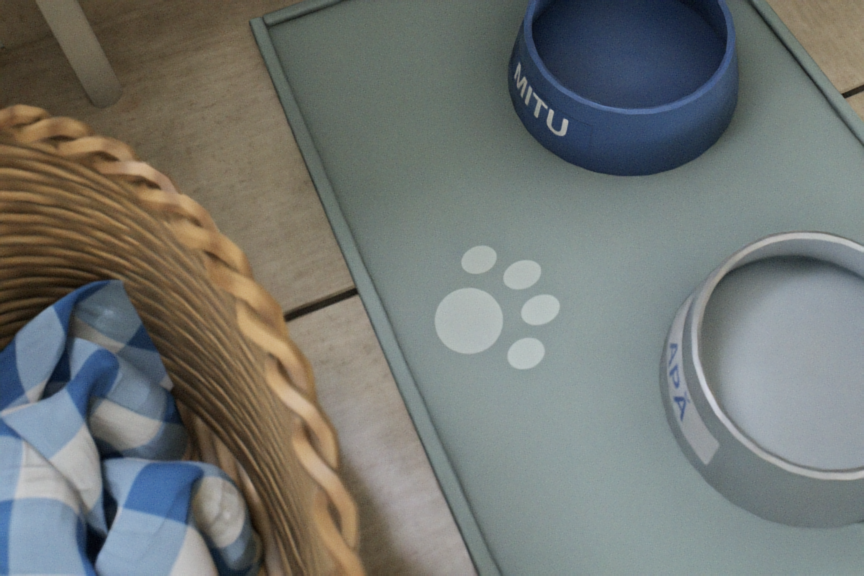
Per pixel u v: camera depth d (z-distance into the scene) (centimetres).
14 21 57.8
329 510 30.1
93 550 39.5
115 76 56.6
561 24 59.9
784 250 49.4
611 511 43.9
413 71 58.5
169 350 44.9
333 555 28.9
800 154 55.6
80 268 43.6
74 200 40.5
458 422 46.2
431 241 51.9
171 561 37.3
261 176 54.5
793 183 54.5
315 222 52.8
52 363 42.2
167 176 37.0
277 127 56.4
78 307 43.2
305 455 30.7
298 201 53.6
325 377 47.7
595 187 54.1
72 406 39.5
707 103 53.4
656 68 58.1
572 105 52.5
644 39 59.4
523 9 61.6
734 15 61.7
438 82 58.1
